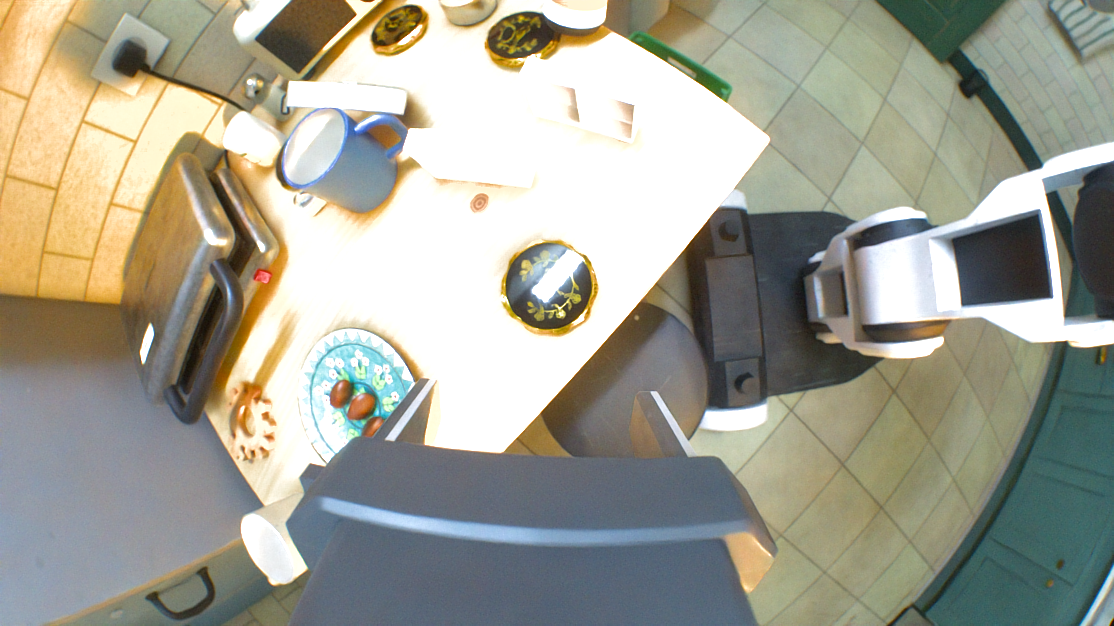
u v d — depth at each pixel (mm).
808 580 897
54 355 192
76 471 157
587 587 54
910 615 716
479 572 55
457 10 328
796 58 1003
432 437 140
